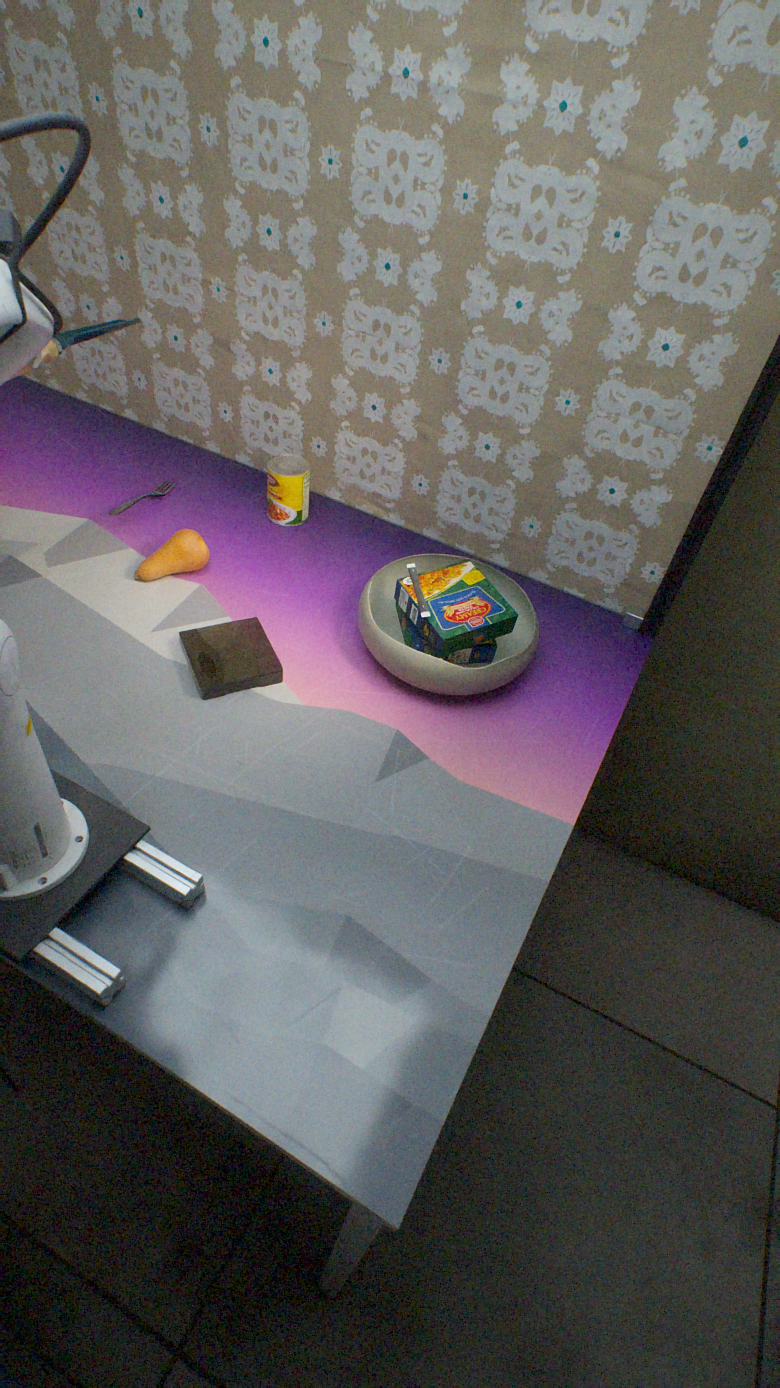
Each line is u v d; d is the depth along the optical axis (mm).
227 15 961
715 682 1518
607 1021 1636
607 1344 1245
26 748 620
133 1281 1231
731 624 1421
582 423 1056
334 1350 1199
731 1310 1299
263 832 837
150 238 1218
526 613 1116
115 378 1453
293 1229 1303
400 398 1174
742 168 803
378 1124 638
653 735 1682
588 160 864
